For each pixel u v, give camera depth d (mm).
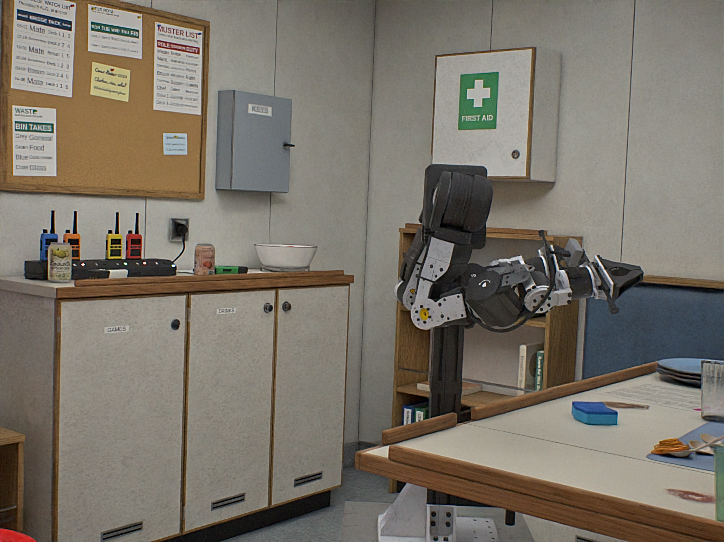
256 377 3185
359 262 4140
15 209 2856
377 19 4095
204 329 2991
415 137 3980
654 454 1633
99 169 3065
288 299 3278
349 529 1979
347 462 4171
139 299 2787
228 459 3112
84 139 3013
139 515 2843
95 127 3042
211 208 3460
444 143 3633
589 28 3462
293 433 3347
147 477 2856
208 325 3003
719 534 1196
